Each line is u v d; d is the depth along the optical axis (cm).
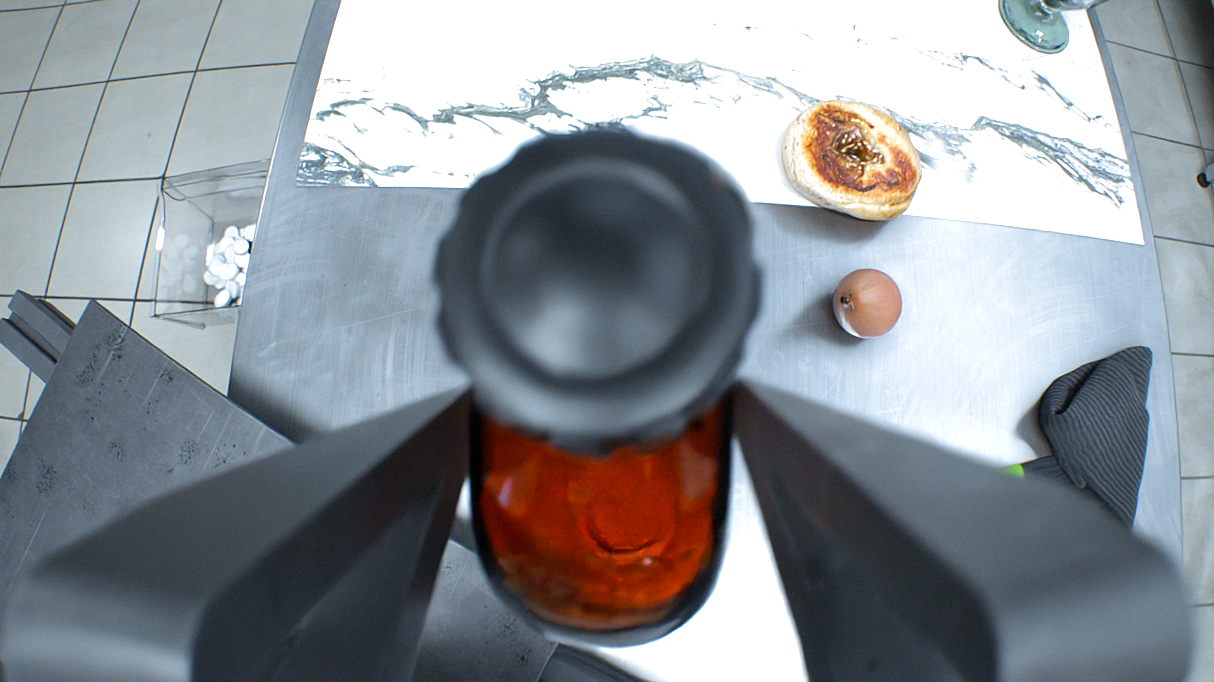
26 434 38.0
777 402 10.0
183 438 38.3
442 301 6.5
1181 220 146.8
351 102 48.6
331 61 49.5
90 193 143.9
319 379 44.0
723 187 6.6
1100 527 5.2
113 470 37.7
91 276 139.0
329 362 44.3
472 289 6.4
